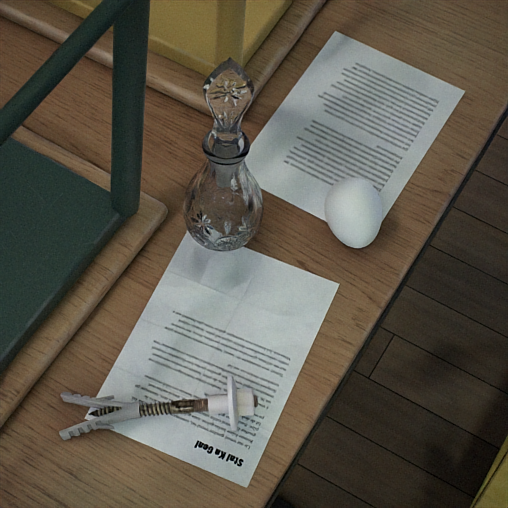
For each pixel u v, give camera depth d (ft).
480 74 3.306
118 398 2.763
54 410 2.743
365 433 5.383
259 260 2.969
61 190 2.918
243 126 3.183
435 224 3.058
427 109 3.234
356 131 3.187
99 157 3.113
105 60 3.236
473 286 5.800
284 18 3.315
